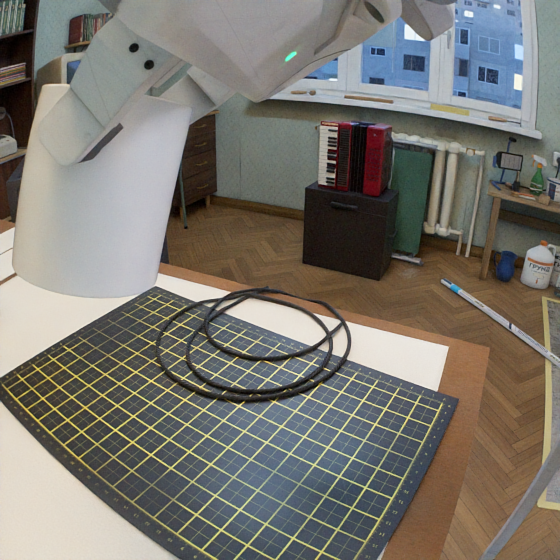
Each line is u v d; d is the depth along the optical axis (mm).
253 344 549
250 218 3210
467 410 451
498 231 2614
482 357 533
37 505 319
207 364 512
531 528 1051
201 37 75
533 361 1792
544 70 2041
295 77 226
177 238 2877
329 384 487
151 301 630
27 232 135
